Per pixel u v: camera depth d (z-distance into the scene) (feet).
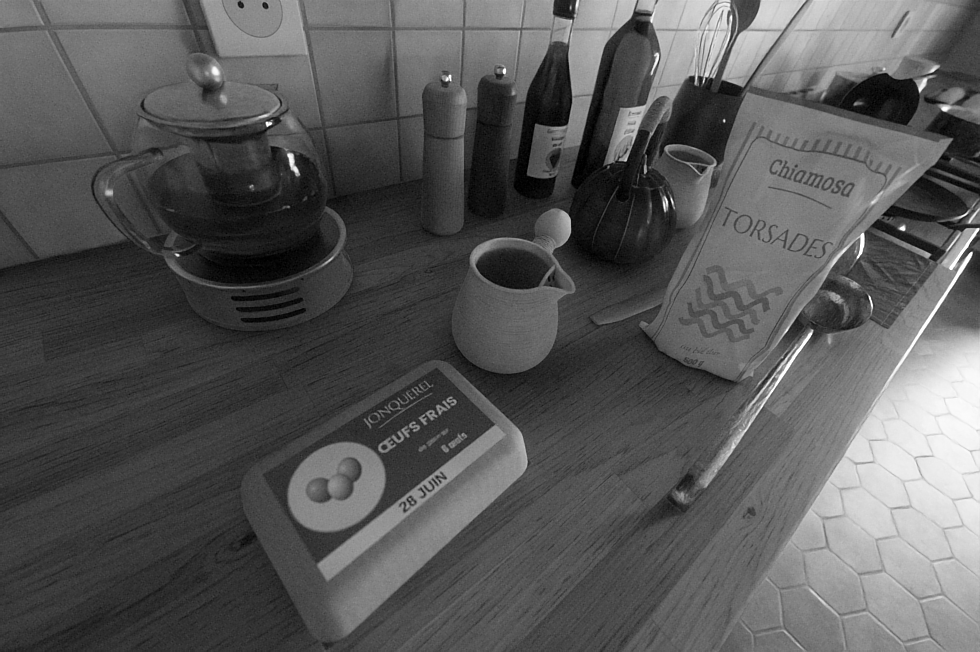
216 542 0.845
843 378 1.450
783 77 3.983
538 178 1.976
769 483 1.115
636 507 1.020
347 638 0.765
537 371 1.286
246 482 0.723
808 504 1.088
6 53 1.044
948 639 3.629
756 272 1.081
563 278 1.121
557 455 1.092
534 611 0.836
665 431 1.191
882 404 5.578
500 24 1.838
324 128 1.639
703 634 0.846
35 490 0.867
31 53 1.072
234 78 1.366
